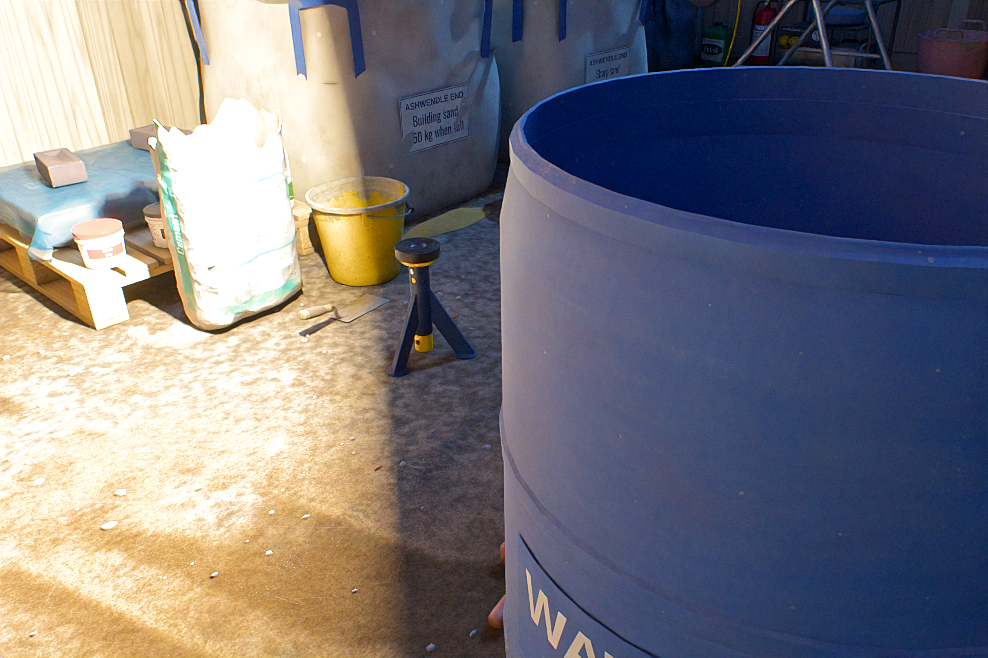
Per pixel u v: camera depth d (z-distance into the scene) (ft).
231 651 4.203
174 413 6.189
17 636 4.310
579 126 2.831
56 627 4.361
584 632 2.254
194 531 5.016
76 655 4.195
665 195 3.232
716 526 1.807
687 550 1.880
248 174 6.945
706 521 1.814
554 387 2.037
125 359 6.942
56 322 7.584
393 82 9.002
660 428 1.788
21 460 5.689
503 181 11.215
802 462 1.644
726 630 1.910
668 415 1.761
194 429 5.996
